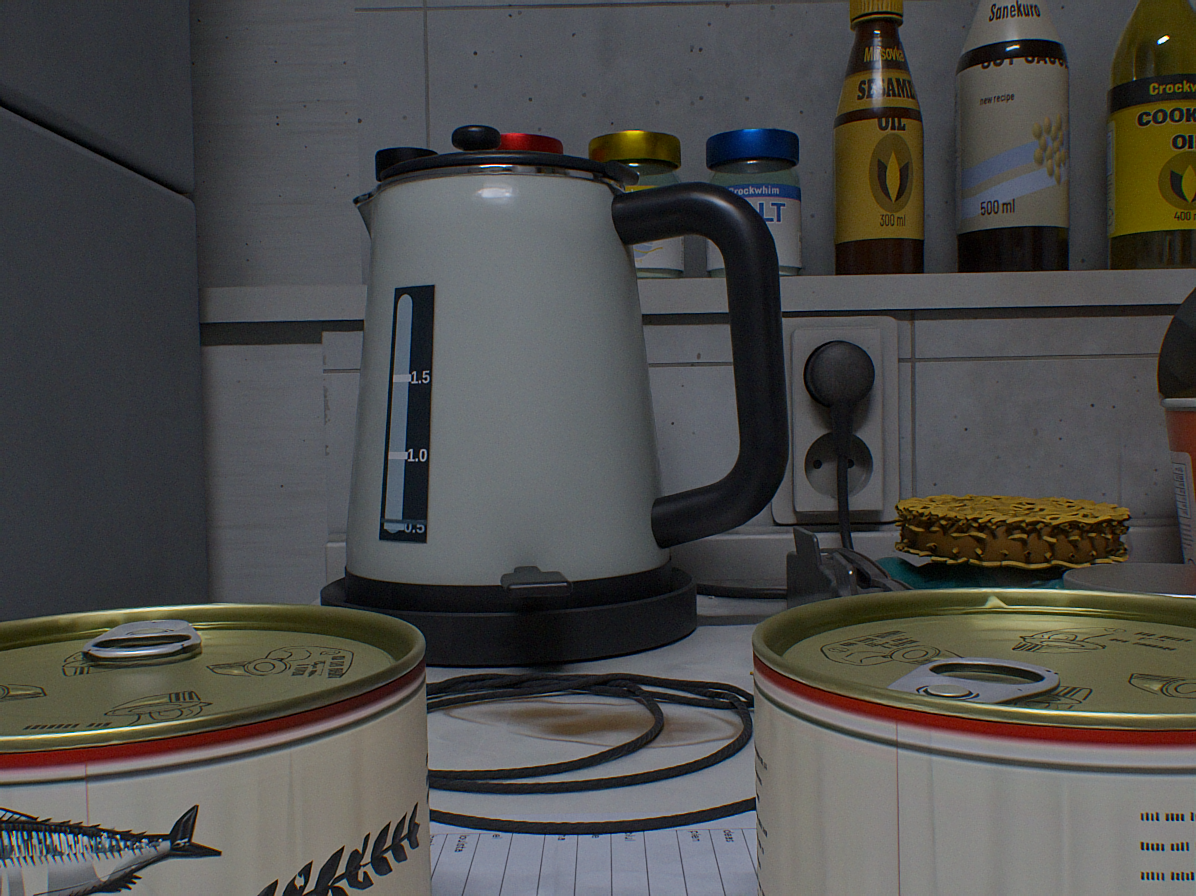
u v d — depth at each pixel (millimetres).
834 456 687
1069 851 153
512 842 289
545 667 481
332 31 804
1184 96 710
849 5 797
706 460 690
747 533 686
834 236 745
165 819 157
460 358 498
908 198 719
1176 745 150
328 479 691
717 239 518
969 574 551
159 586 592
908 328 686
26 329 460
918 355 687
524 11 798
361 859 178
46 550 473
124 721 177
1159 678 191
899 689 177
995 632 230
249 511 698
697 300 680
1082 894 153
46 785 152
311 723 170
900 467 689
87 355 514
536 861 277
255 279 811
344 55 805
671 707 415
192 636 228
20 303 456
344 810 175
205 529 662
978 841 158
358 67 799
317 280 811
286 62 805
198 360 655
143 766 155
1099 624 233
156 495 590
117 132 551
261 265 811
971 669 192
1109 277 679
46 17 482
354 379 688
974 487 690
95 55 529
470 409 495
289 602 700
